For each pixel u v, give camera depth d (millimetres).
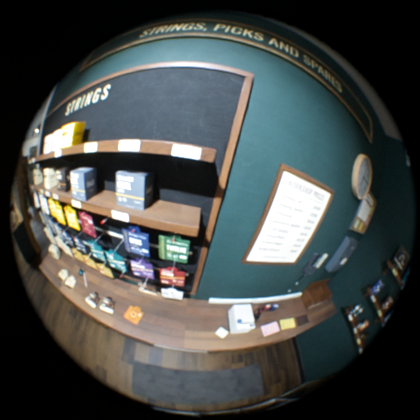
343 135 357
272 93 318
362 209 553
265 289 842
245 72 260
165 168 431
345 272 833
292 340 1055
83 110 241
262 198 517
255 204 529
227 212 541
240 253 646
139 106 311
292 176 465
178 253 457
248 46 188
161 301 756
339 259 690
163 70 244
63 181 301
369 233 625
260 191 504
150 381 353
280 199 510
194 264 642
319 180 480
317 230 614
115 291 669
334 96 252
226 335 620
